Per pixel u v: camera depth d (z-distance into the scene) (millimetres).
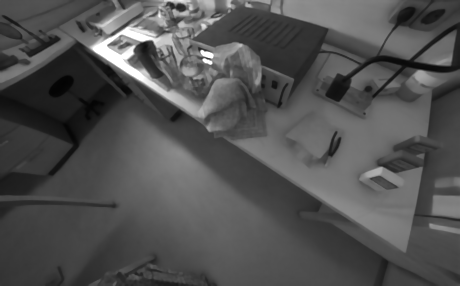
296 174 456
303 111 549
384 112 514
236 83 471
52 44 1162
